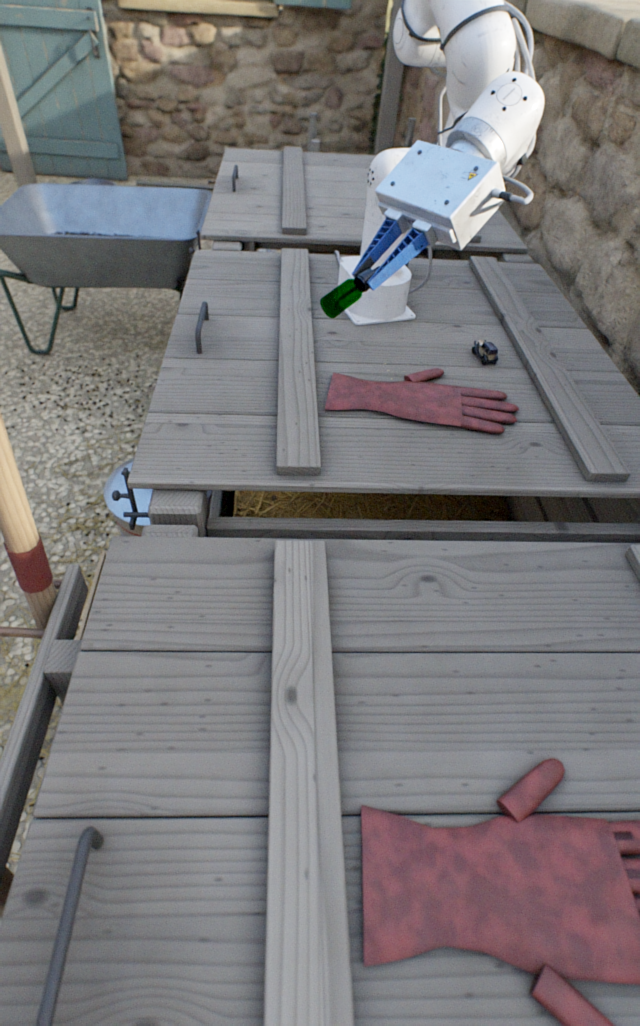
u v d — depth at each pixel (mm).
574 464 830
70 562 1791
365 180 1743
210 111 4283
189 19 3880
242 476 777
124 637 595
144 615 615
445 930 424
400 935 421
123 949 414
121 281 2389
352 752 523
